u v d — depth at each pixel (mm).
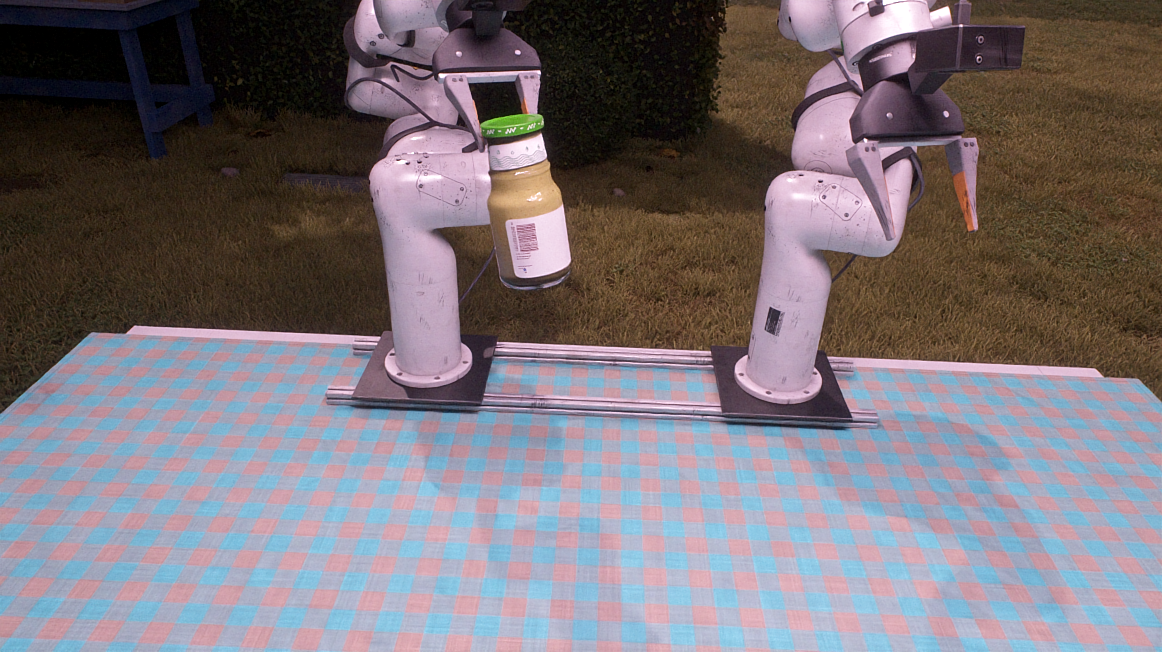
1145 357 2652
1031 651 815
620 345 2627
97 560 870
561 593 854
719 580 878
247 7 4239
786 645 809
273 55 4390
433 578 865
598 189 3747
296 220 3365
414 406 1124
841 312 2863
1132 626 847
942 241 3401
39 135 4135
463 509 958
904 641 819
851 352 2582
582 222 3420
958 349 2627
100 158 3952
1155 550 944
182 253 3022
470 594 849
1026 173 4174
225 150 4082
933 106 694
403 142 1092
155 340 1253
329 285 2843
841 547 928
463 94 784
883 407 1173
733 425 1121
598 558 899
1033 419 1161
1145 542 955
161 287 2785
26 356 2372
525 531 930
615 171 3941
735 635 817
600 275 3031
